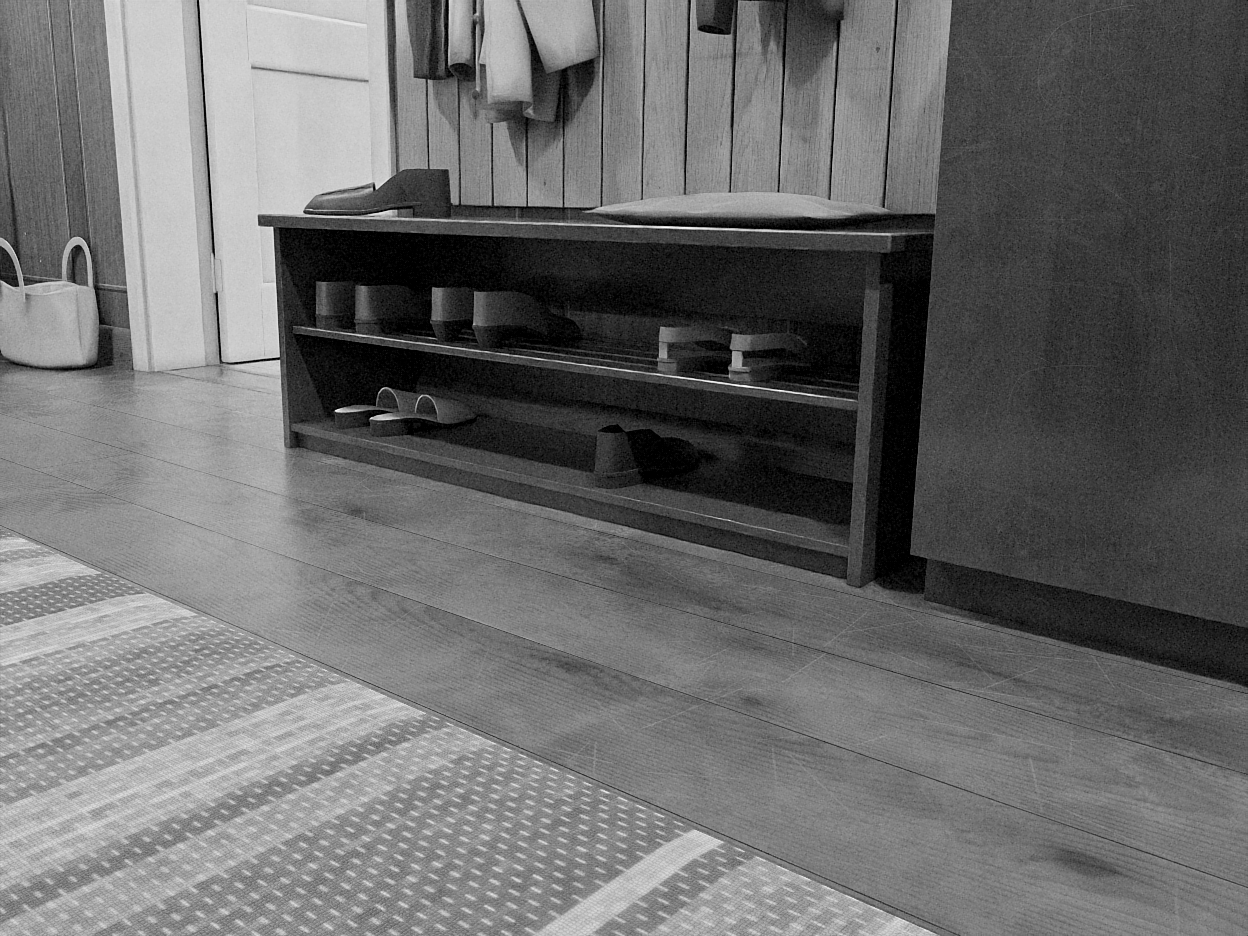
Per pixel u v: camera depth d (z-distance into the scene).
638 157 1.967
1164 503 1.167
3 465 2.036
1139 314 1.153
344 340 2.275
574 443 2.066
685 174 1.919
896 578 1.496
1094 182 1.160
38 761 0.961
